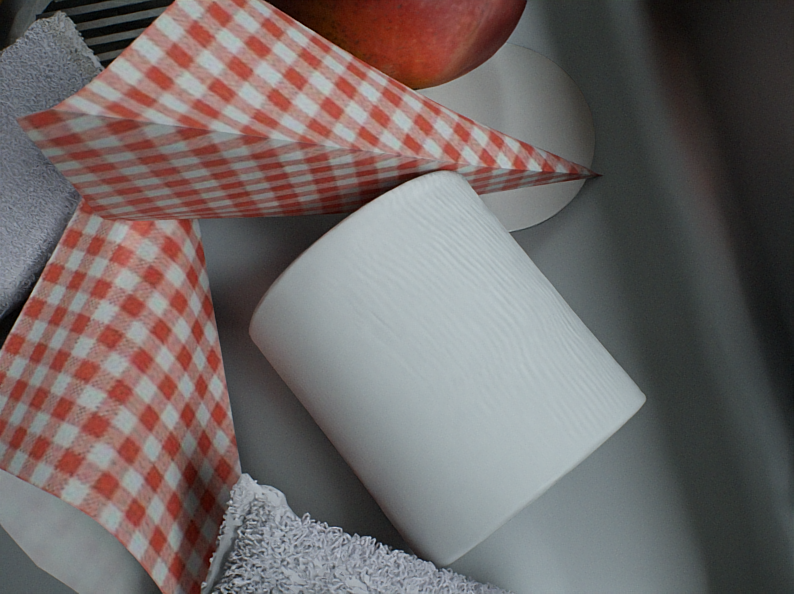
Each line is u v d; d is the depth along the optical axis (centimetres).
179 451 39.4
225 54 32.8
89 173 30.3
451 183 38.2
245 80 32.7
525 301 36.4
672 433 44.7
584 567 43.4
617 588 43.2
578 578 43.3
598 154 47.8
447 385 34.6
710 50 44.7
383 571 34.3
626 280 46.3
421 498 35.3
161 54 30.7
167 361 39.8
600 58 48.9
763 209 42.8
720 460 44.4
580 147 47.7
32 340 40.3
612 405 35.4
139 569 42.8
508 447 34.1
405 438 35.1
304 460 44.5
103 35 54.2
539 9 49.6
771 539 43.3
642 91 48.1
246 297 46.4
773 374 43.8
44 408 37.7
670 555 43.5
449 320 35.1
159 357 39.5
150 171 31.3
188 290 41.6
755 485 43.9
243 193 36.2
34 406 38.1
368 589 33.9
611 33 49.1
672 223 46.7
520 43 49.2
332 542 34.7
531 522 43.9
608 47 49.0
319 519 43.9
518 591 43.2
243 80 32.7
